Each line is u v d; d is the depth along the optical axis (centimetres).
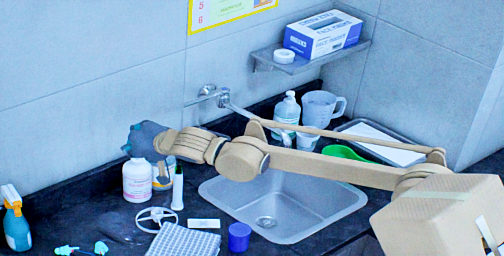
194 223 219.0
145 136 175.5
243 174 163.1
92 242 211.0
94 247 209.6
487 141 248.7
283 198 254.0
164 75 216.1
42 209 214.4
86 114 206.1
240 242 208.4
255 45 233.5
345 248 225.2
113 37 195.4
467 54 220.9
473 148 244.7
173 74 218.2
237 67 234.5
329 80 263.1
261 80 246.2
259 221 244.7
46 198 212.7
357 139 160.1
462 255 125.6
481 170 249.8
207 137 165.9
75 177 216.9
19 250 205.6
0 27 172.3
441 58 227.7
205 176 235.9
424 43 229.2
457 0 214.5
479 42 216.4
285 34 234.2
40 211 214.4
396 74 242.1
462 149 239.4
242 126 251.0
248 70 238.8
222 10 214.5
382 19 235.3
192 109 233.1
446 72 228.9
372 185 160.2
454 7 216.3
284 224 244.3
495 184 131.9
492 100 230.7
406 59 236.6
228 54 228.1
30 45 180.5
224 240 214.9
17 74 183.3
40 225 214.8
